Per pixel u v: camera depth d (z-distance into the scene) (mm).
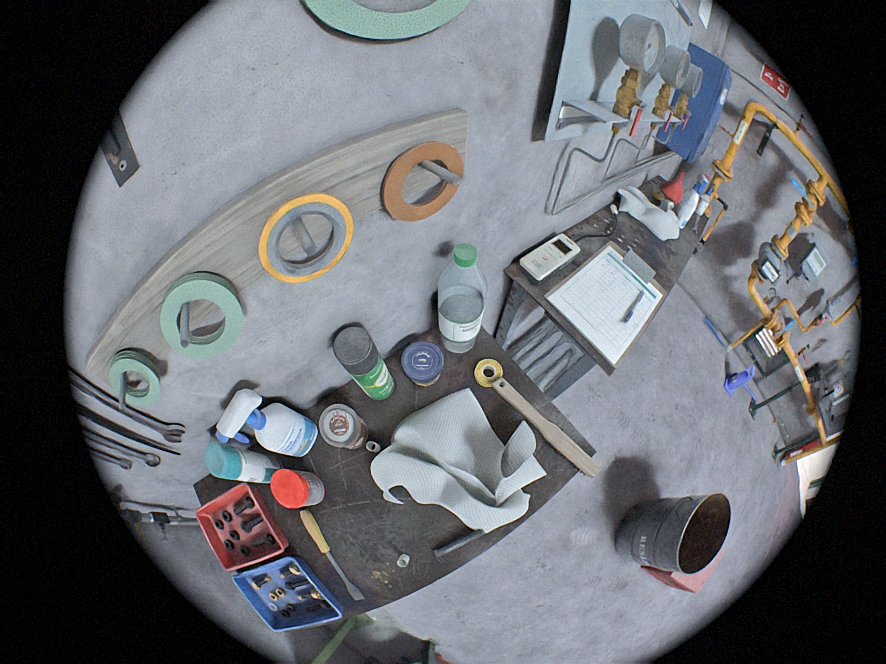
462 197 406
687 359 1504
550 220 658
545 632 644
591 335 587
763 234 987
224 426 271
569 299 633
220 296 196
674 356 1515
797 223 589
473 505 401
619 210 848
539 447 522
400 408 553
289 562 329
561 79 277
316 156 210
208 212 170
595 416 1324
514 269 674
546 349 1297
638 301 634
